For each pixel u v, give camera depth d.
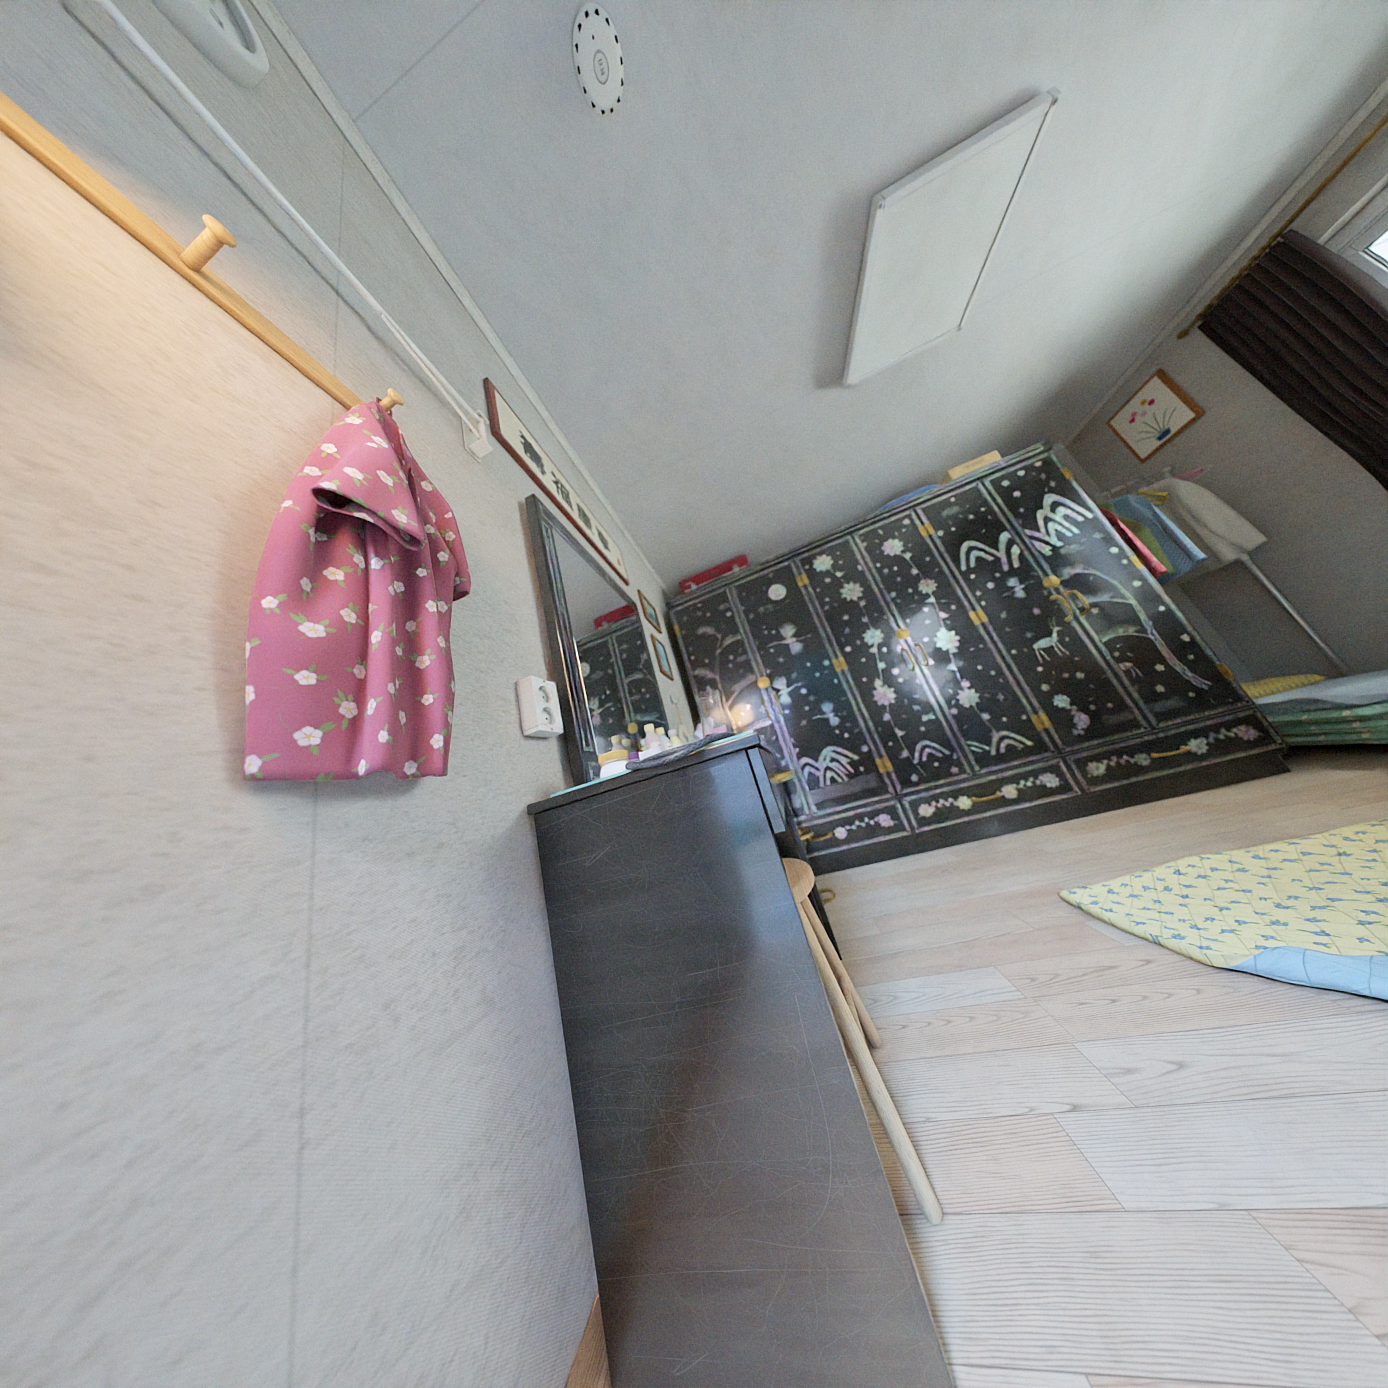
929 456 2.070
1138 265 1.381
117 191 0.316
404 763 0.365
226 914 0.246
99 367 0.277
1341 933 0.611
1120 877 0.936
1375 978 0.504
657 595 2.289
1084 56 0.873
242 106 0.490
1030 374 1.723
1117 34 0.856
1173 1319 0.314
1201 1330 0.306
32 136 0.277
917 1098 0.560
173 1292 0.188
